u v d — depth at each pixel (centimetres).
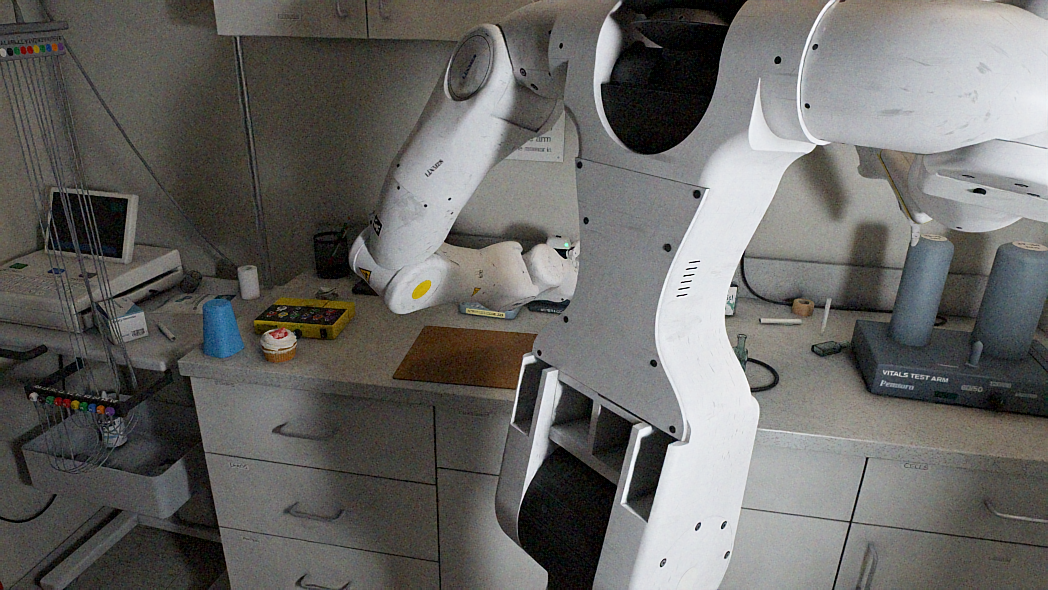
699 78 51.4
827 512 116.0
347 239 175.8
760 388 120.6
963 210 48.7
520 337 138.6
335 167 171.1
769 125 47.4
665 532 56.0
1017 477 107.3
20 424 174.5
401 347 133.9
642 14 58.3
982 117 37.5
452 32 121.6
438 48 155.6
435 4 120.4
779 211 155.1
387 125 164.6
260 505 140.0
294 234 180.4
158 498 153.1
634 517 56.1
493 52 66.0
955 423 112.2
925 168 45.0
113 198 161.0
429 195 71.8
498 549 132.6
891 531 115.1
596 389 60.9
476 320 146.7
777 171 53.5
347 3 123.1
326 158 170.7
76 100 177.5
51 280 152.2
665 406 54.8
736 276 160.5
